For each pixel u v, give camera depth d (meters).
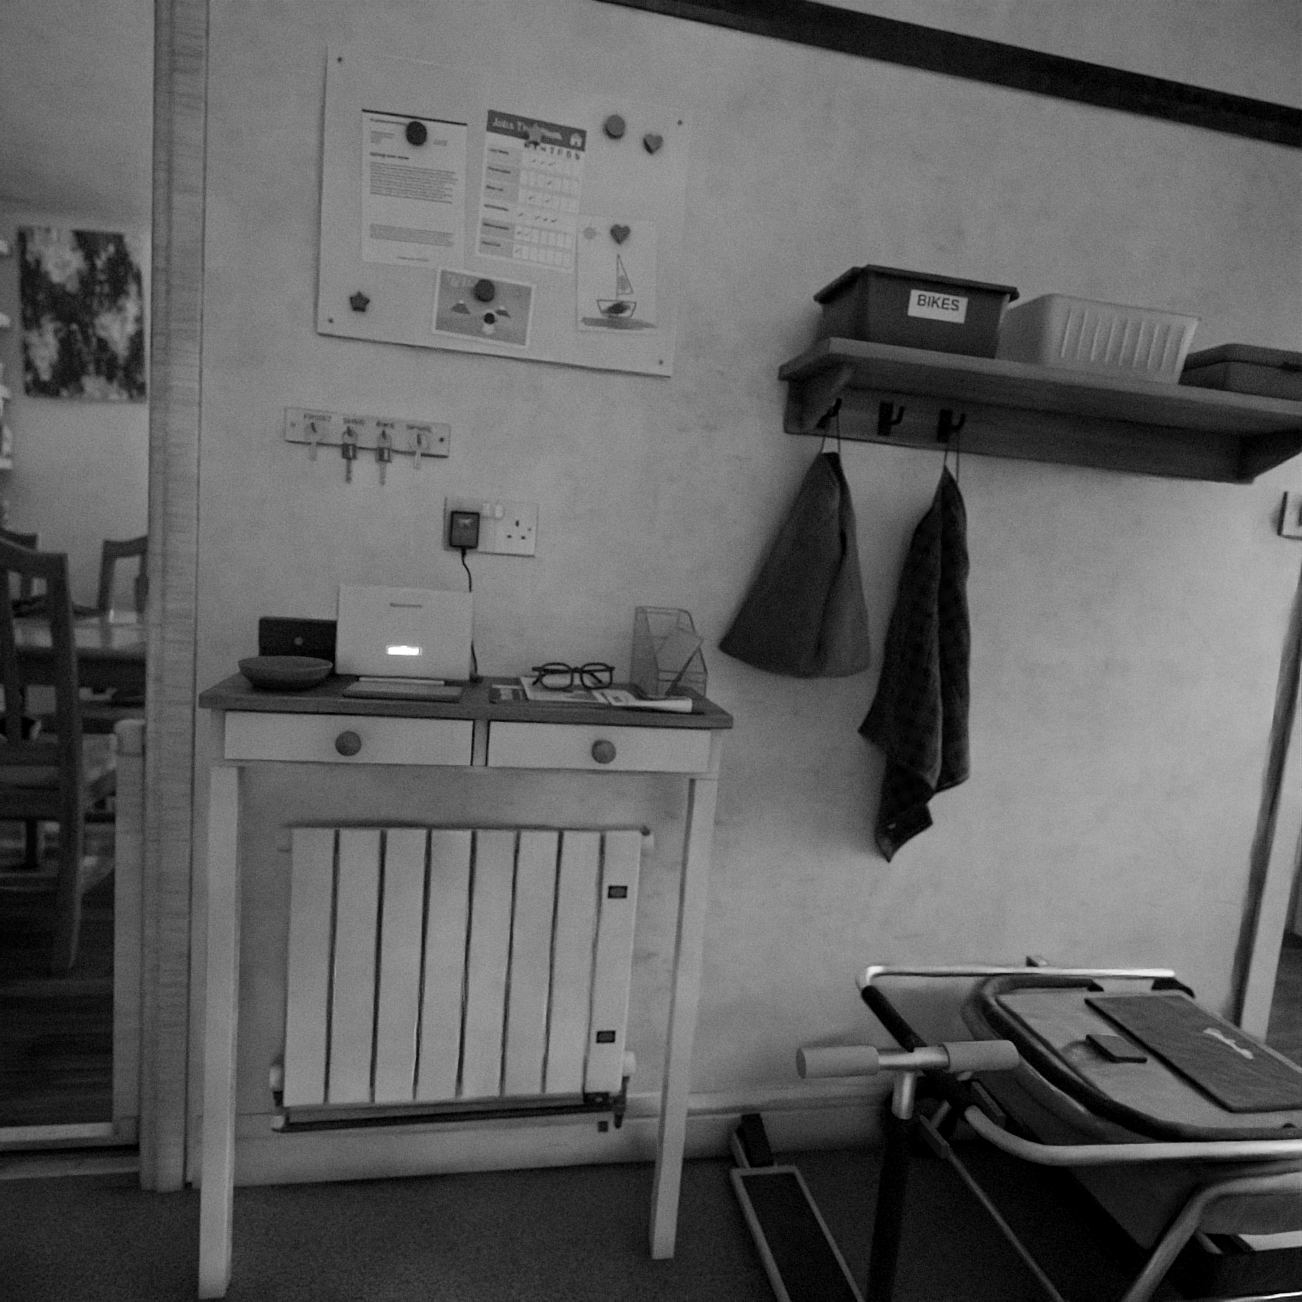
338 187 1.218
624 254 1.304
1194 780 1.642
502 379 1.306
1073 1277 1.322
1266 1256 1.165
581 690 1.242
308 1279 1.211
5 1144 1.400
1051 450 1.476
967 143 1.397
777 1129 1.546
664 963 1.481
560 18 1.256
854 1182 1.490
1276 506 1.598
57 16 2.279
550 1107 1.428
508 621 1.355
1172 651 1.596
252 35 1.184
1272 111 1.471
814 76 1.336
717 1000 1.510
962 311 1.234
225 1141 1.144
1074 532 1.525
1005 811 1.572
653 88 1.293
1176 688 1.608
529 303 1.287
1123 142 1.448
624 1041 1.398
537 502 1.340
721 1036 1.520
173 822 1.280
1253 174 1.502
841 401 1.394
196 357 1.206
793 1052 1.552
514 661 1.365
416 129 1.219
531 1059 1.368
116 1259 1.218
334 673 1.267
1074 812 1.600
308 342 1.248
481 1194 1.394
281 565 1.280
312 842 1.259
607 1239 1.324
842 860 1.521
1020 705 1.549
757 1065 1.542
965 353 1.249
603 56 1.274
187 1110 1.355
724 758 1.454
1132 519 1.544
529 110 1.253
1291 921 2.707
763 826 1.484
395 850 1.283
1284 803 1.669
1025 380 1.253
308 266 1.235
